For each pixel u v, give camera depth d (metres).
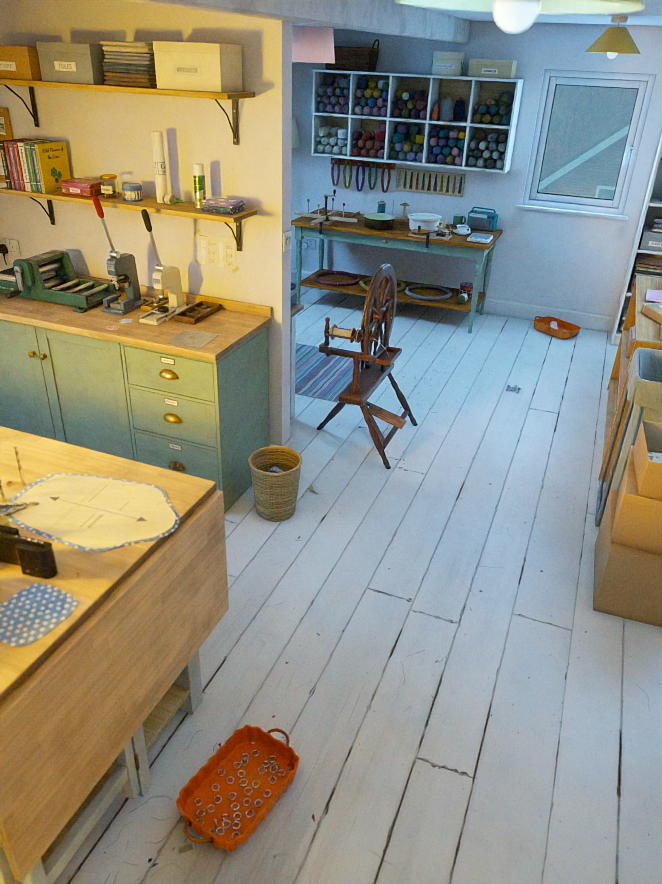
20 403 3.554
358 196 6.179
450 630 2.746
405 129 5.689
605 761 2.256
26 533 1.715
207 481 1.951
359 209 6.230
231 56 2.753
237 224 3.199
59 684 1.422
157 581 1.712
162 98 3.073
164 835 1.990
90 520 1.764
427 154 5.620
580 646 2.697
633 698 2.485
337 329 3.585
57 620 1.459
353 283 6.127
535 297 6.009
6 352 3.422
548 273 5.879
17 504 1.806
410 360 5.172
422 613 2.829
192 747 2.244
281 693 2.446
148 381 3.159
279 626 2.730
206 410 3.110
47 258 3.401
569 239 5.695
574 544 3.268
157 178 3.129
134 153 3.247
